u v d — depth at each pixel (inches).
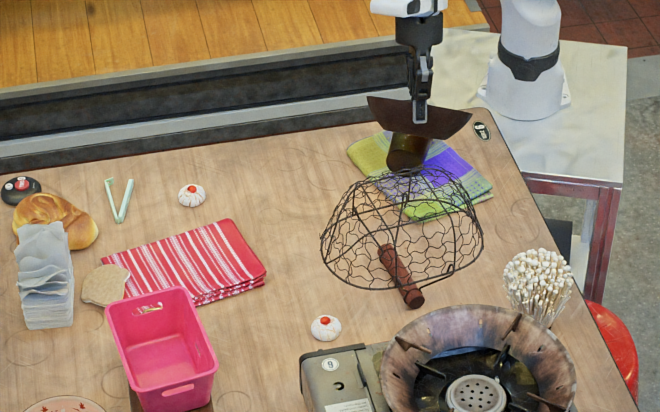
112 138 144.12
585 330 85.36
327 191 95.39
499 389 76.67
